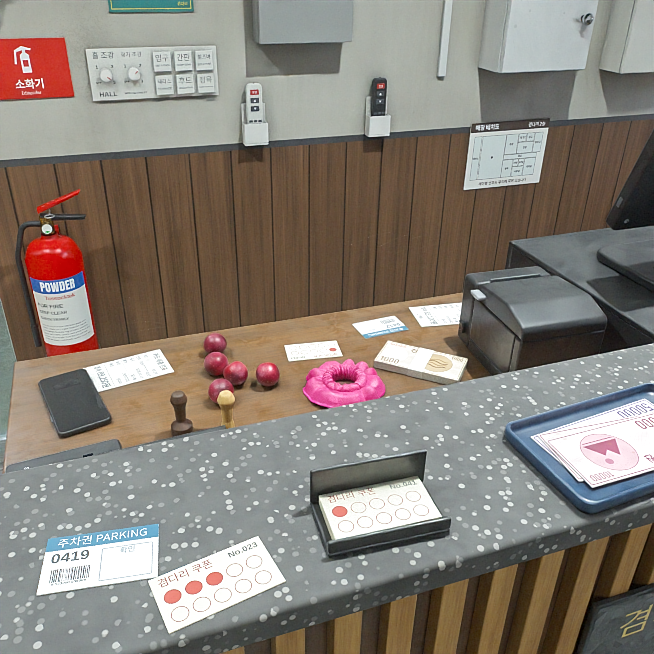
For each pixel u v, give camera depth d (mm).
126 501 562
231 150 1904
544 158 2280
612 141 2342
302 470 599
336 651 668
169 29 1702
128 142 1799
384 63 1933
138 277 1992
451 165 2170
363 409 680
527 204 2349
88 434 904
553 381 730
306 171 2011
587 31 1959
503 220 2347
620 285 1085
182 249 1997
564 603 792
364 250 2213
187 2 1683
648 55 2093
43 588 483
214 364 1013
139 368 1047
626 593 809
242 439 636
